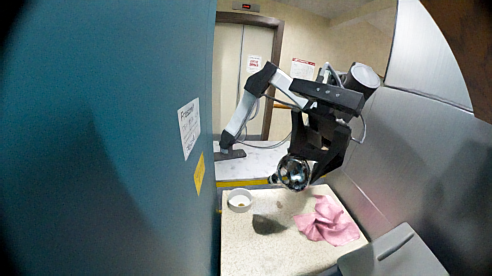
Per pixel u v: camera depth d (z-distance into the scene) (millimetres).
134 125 57
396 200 272
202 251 191
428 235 160
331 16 1373
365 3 846
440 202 153
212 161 385
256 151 737
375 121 361
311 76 1910
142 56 54
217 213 483
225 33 1588
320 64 1830
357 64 185
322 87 178
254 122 2351
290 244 336
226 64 1818
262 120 2353
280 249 321
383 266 127
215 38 1603
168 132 101
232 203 447
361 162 419
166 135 97
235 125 545
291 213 436
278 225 392
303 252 313
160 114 85
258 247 324
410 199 231
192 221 158
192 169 174
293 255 306
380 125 342
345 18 1197
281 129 2310
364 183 398
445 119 153
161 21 61
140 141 63
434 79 165
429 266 96
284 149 791
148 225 64
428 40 150
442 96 154
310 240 346
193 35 127
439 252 120
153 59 65
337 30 1563
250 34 1642
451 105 143
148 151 72
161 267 66
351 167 466
